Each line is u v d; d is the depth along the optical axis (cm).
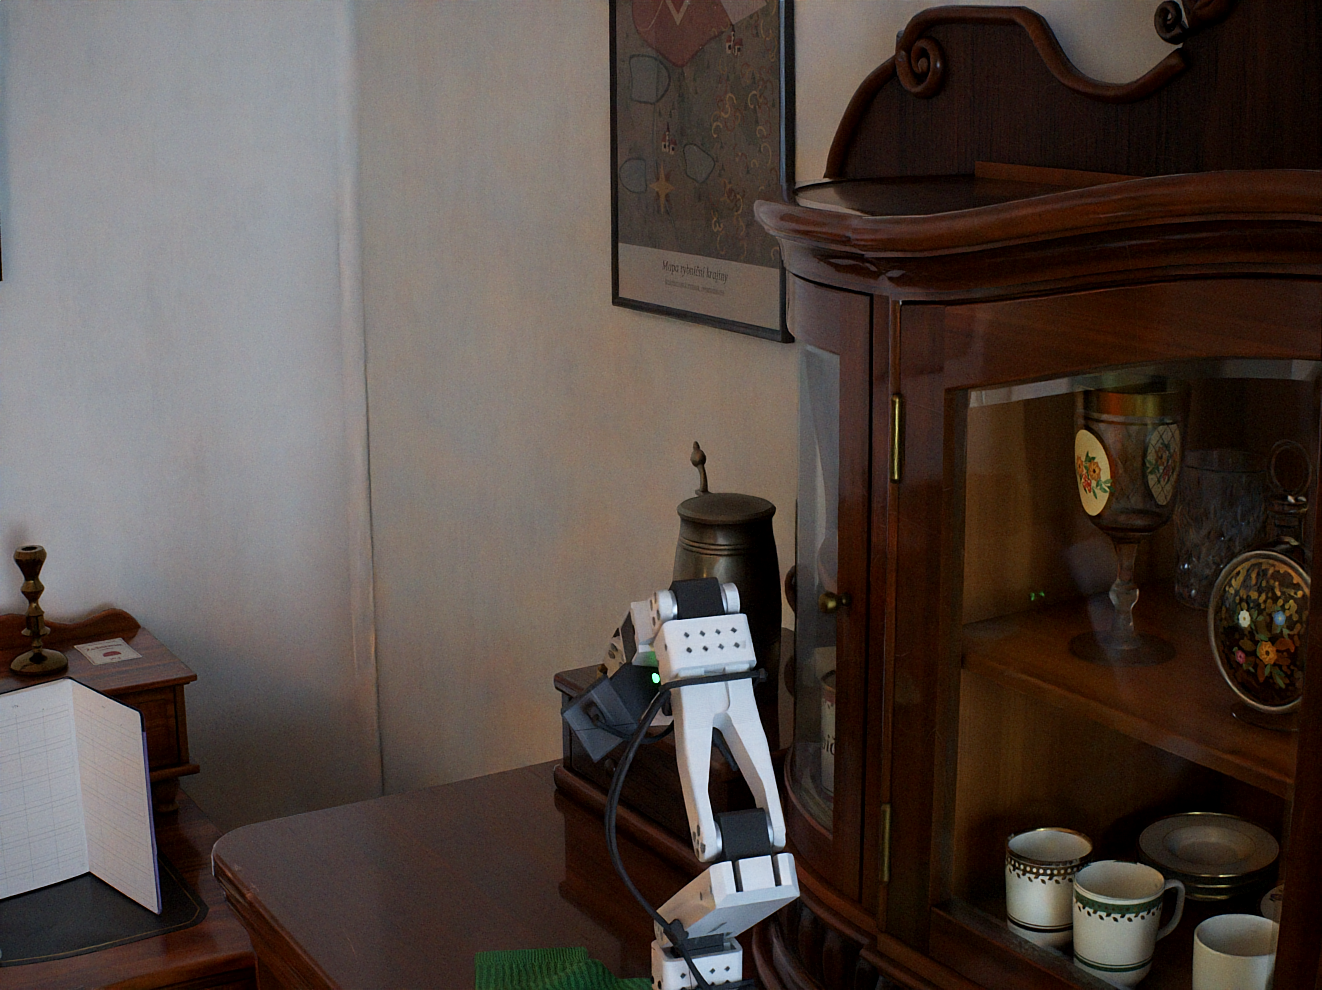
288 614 296.2
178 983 213.3
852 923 130.8
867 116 175.0
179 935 220.2
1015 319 109.0
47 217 265.1
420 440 278.2
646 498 224.1
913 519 119.3
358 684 304.3
